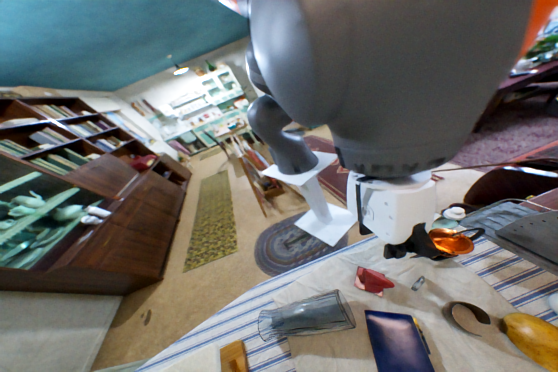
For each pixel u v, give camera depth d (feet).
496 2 0.199
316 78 0.274
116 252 4.440
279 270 4.158
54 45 4.935
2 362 3.033
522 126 5.296
